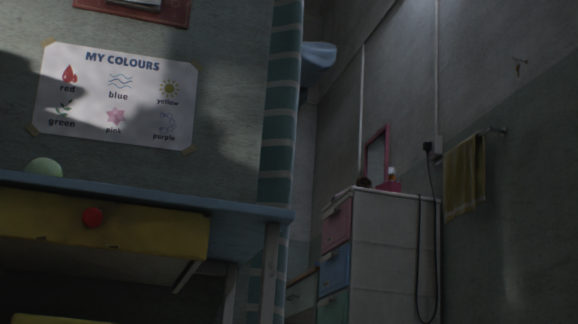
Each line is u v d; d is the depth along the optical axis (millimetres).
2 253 1236
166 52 1700
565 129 2095
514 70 2433
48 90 1597
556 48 2203
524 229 2228
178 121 1653
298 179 4813
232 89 1715
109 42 1671
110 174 1575
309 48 4236
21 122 1560
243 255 1459
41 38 1631
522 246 2225
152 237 1112
